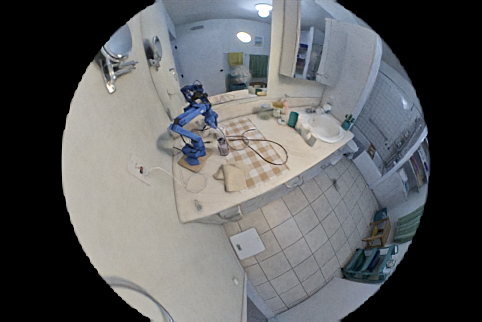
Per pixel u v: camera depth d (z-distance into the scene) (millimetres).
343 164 1493
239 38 290
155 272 88
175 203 391
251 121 689
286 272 701
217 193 422
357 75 336
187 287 128
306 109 717
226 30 230
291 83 646
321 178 1362
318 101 888
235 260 764
